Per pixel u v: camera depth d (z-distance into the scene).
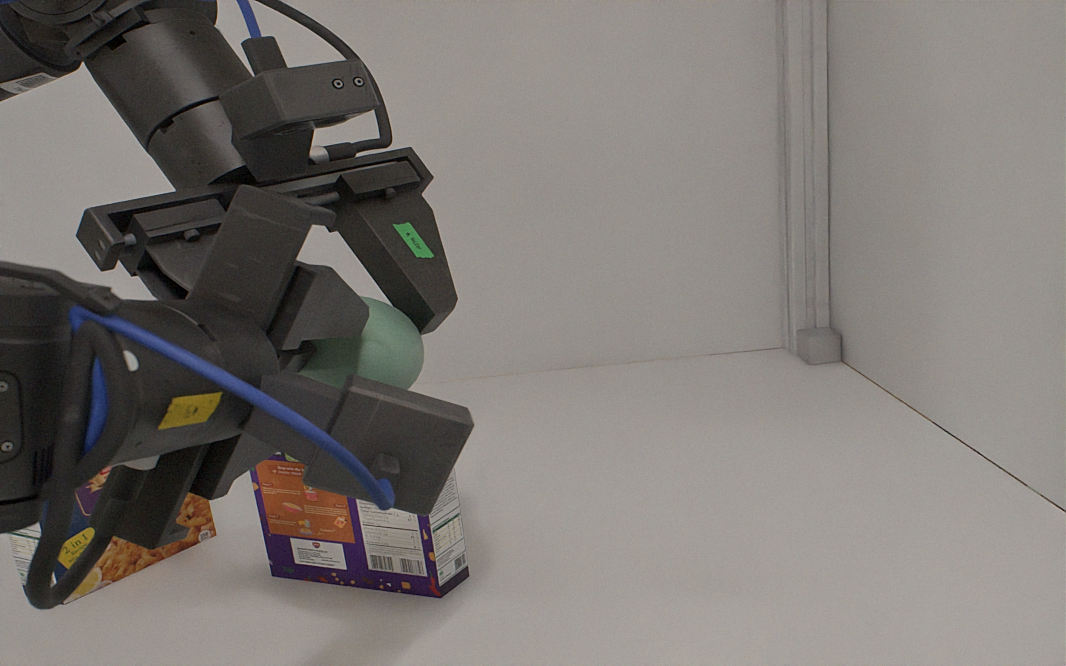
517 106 1.271
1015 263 0.999
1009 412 1.047
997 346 1.049
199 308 0.420
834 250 1.366
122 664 0.789
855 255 1.312
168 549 0.938
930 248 1.141
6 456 0.309
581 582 0.885
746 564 0.907
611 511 1.005
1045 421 0.993
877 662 0.771
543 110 1.279
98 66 0.557
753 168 1.363
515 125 1.277
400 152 0.607
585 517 0.995
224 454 0.458
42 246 1.200
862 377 1.336
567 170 1.309
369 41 1.210
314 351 0.537
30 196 1.181
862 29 1.207
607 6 1.258
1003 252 1.015
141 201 0.527
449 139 1.265
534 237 1.326
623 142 1.314
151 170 1.201
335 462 0.424
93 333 0.314
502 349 1.363
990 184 1.017
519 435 1.184
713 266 1.393
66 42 0.565
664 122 1.317
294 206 0.433
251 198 0.434
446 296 0.582
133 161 1.193
